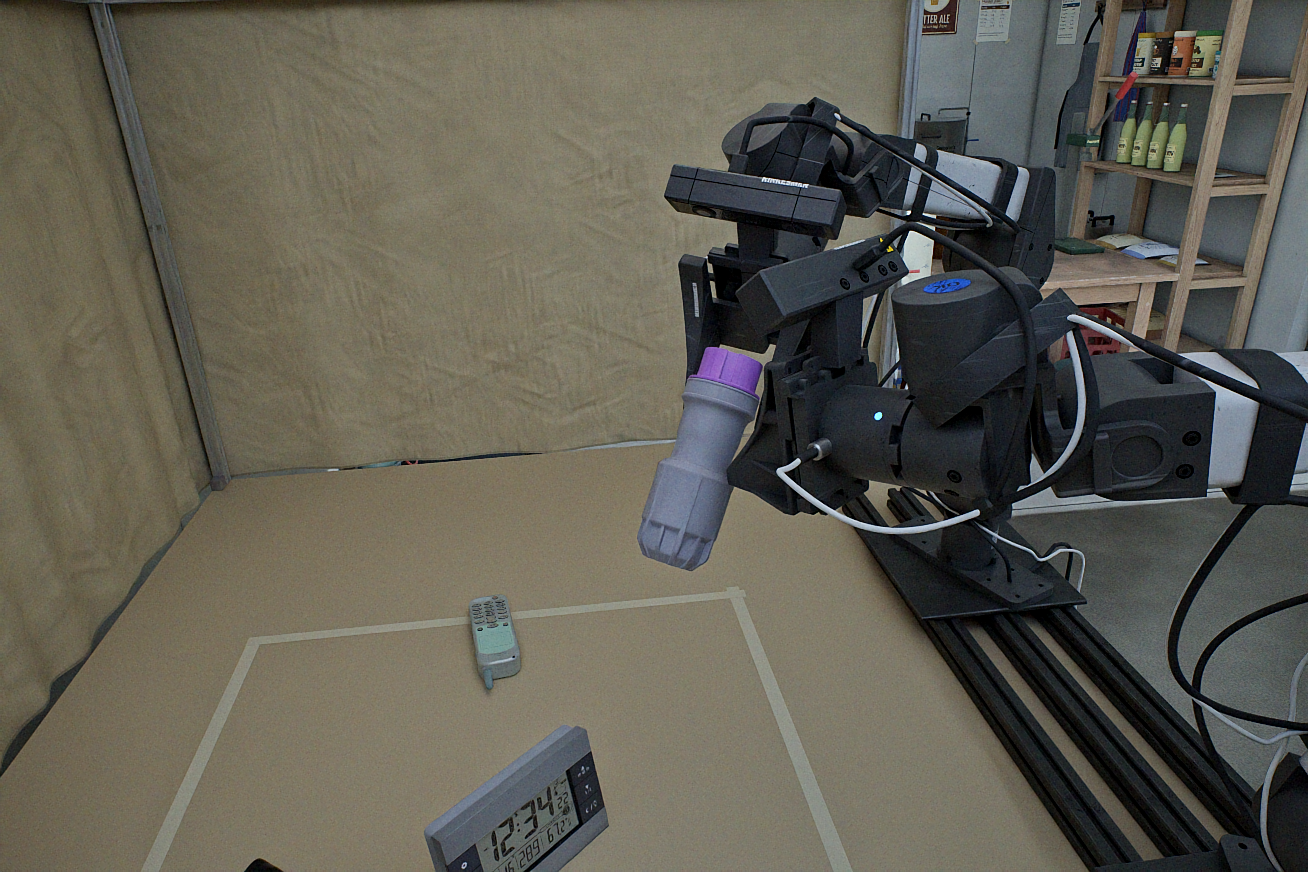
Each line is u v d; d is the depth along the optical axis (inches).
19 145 38.31
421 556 46.77
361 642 40.00
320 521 50.76
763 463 22.89
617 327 56.19
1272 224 151.99
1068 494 17.33
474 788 31.75
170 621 42.07
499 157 50.94
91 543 41.43
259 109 48.34
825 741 33.27
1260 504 17.00
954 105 221.53
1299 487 123.55
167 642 40.53
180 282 51.06
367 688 37.04
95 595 41.67
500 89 49.55
